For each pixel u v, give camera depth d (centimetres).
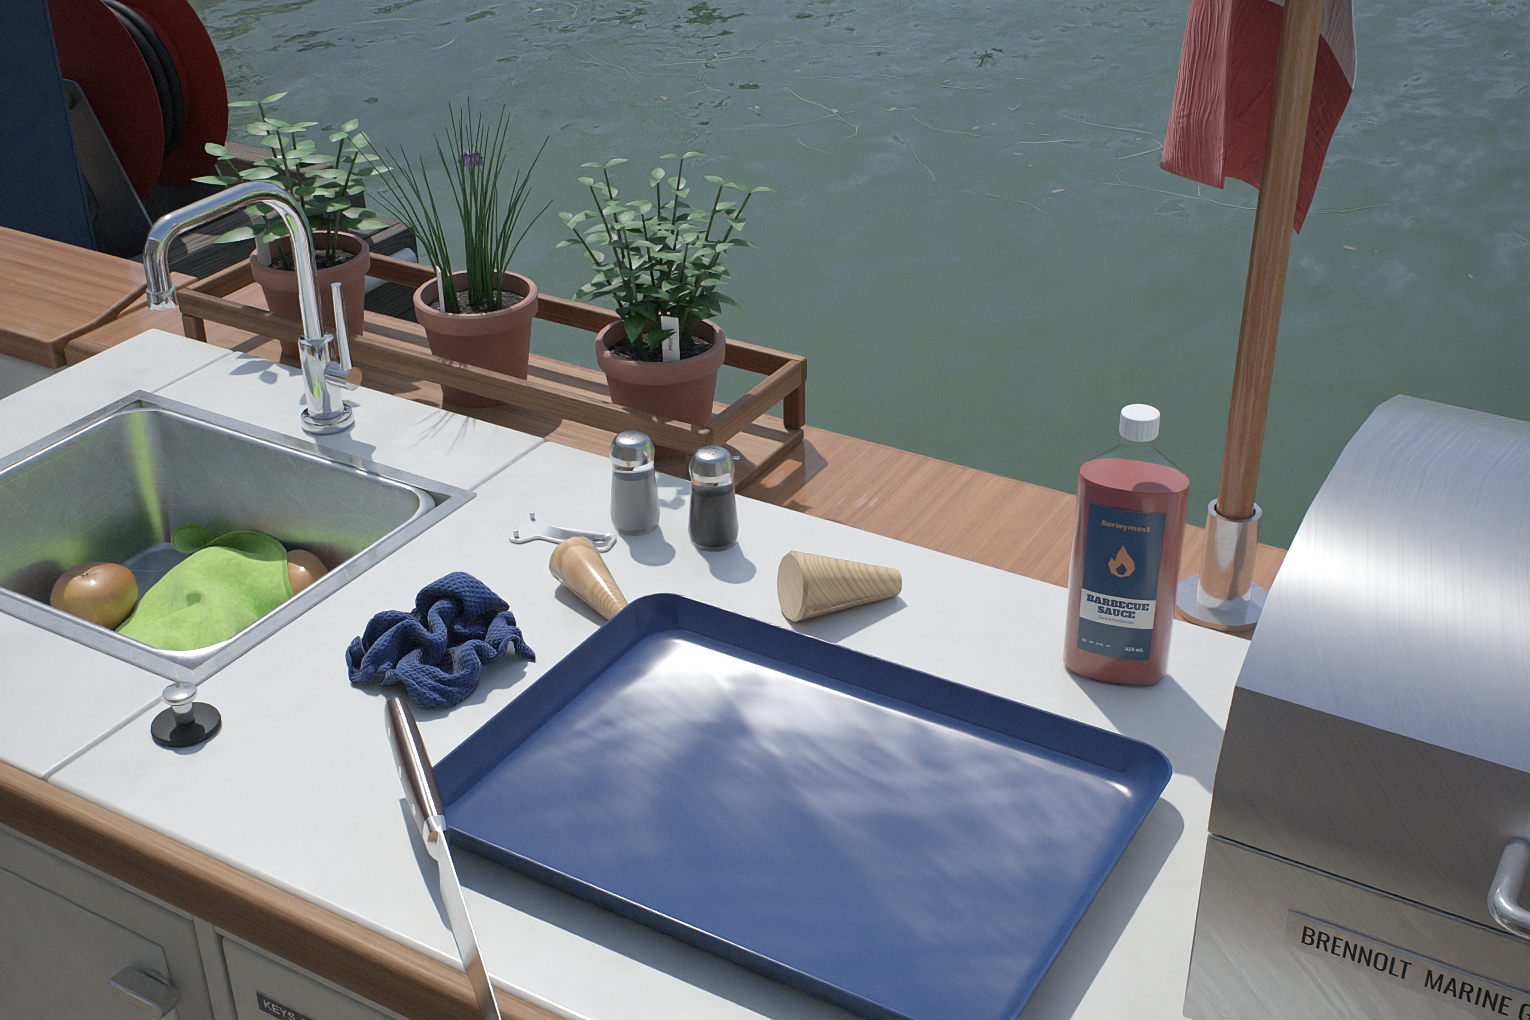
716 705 129.6
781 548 148.8
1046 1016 104.0
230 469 168.8
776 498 166.1
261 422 169.2
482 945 109.3
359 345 176.5
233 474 168.9
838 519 162.7
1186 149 135.9
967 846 116.3
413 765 115.1
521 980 106.8
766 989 106.0
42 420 169.9
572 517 153.5
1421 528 91.4
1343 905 89.1
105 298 207.3
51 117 386.1
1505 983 86.3
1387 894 87.6
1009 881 113.4
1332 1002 92.1
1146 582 126.8
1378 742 85.4
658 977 106.9
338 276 184.1
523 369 180.4
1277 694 87.5
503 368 177.9
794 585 137.9
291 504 166.4
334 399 166.4
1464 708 84.5
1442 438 99.4
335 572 145.8
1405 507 93.0
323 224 184.4
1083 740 122.9
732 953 105.9
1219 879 92.3
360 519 162.3
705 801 120.4
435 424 168.5
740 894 112.6
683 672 133.2
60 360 198.9
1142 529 124.8
